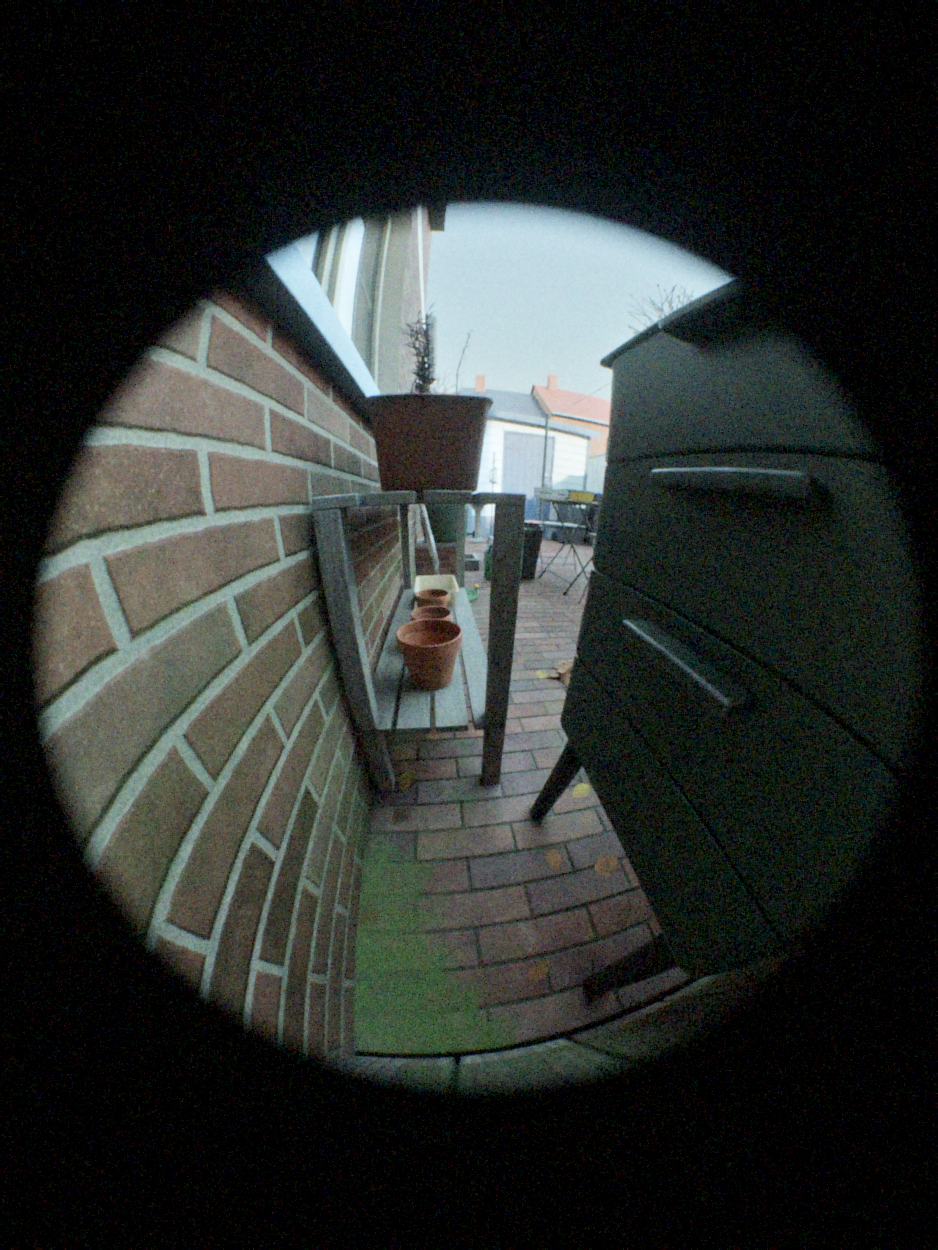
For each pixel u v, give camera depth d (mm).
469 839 541
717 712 134
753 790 126
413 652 577
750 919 99
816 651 94
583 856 501
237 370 143
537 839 542
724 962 104
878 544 56
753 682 134
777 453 96
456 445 354
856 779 65
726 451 130
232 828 168
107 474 68
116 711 88
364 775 574
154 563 117
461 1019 241
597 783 323
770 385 82
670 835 193
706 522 159
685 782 185
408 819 574
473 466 374
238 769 193
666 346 141
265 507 242
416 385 349
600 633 317
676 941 153
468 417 334
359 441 552
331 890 312
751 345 79
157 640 123
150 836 91
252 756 217
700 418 140
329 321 214
